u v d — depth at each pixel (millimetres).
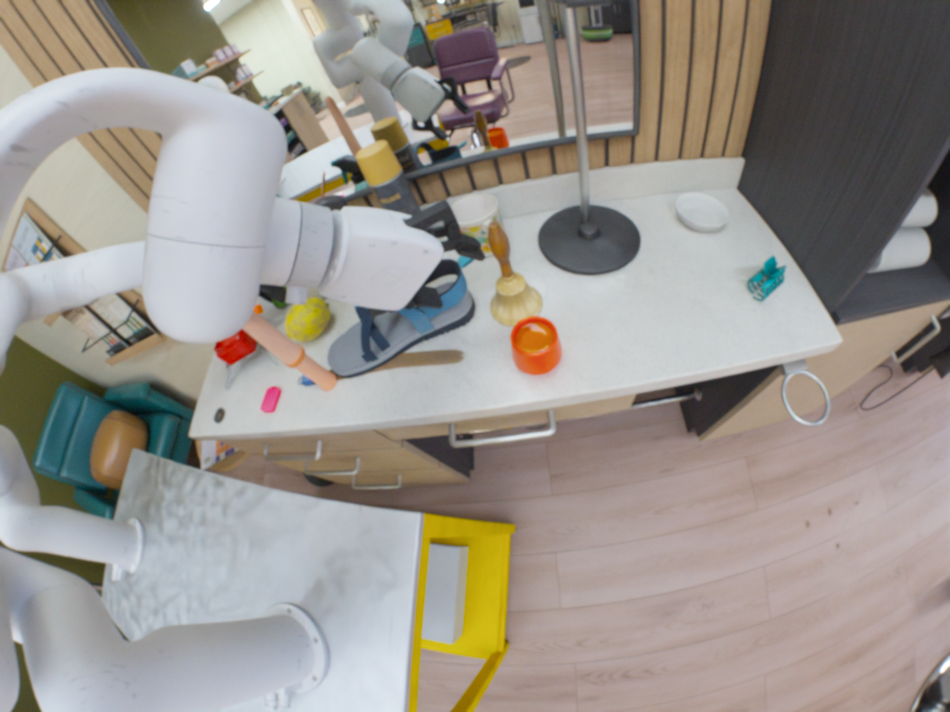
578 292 490
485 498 1127
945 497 487
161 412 1279
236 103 108
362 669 278
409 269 310
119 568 372
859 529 642
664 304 441
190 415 1341
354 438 593
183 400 1421
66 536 279
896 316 329
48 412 902
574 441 1149
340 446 643
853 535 643
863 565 574
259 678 204
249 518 412
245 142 120
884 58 114
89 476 990
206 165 113
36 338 798
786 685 490
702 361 385
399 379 493
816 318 356
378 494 1228
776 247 433
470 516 1107
